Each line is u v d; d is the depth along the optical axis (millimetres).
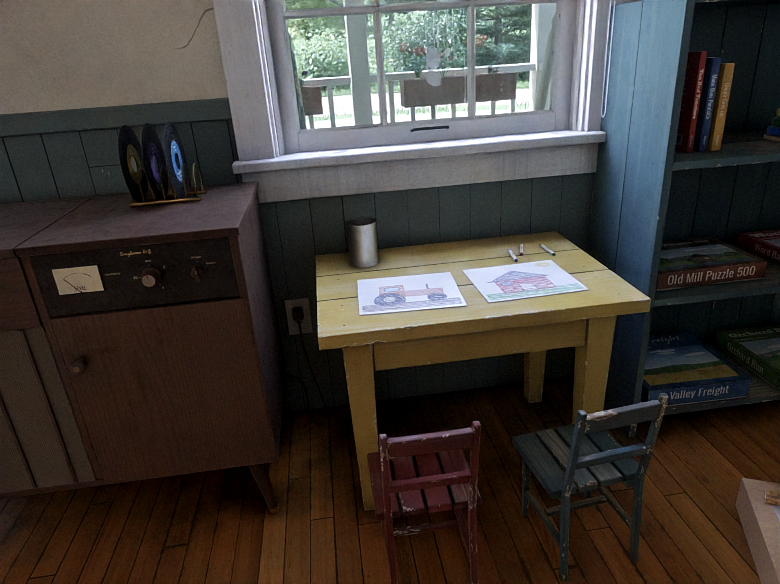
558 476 1139
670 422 1609
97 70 1336
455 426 1655
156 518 1392
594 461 1050
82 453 1224
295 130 1495
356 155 1438
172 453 1248
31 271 1058
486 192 1578
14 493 1242
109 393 1171
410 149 1451
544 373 1844
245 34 1329
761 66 1525
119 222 1156
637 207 1388
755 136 1493
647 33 1270
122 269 1077
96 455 1226
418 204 1566
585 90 1502
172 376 1175
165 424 1217
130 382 1167
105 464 1237
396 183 1517
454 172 1525
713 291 1418
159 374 1169
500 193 1584
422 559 1230
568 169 1564
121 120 1378
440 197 1566
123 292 1095
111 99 1364
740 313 1834
